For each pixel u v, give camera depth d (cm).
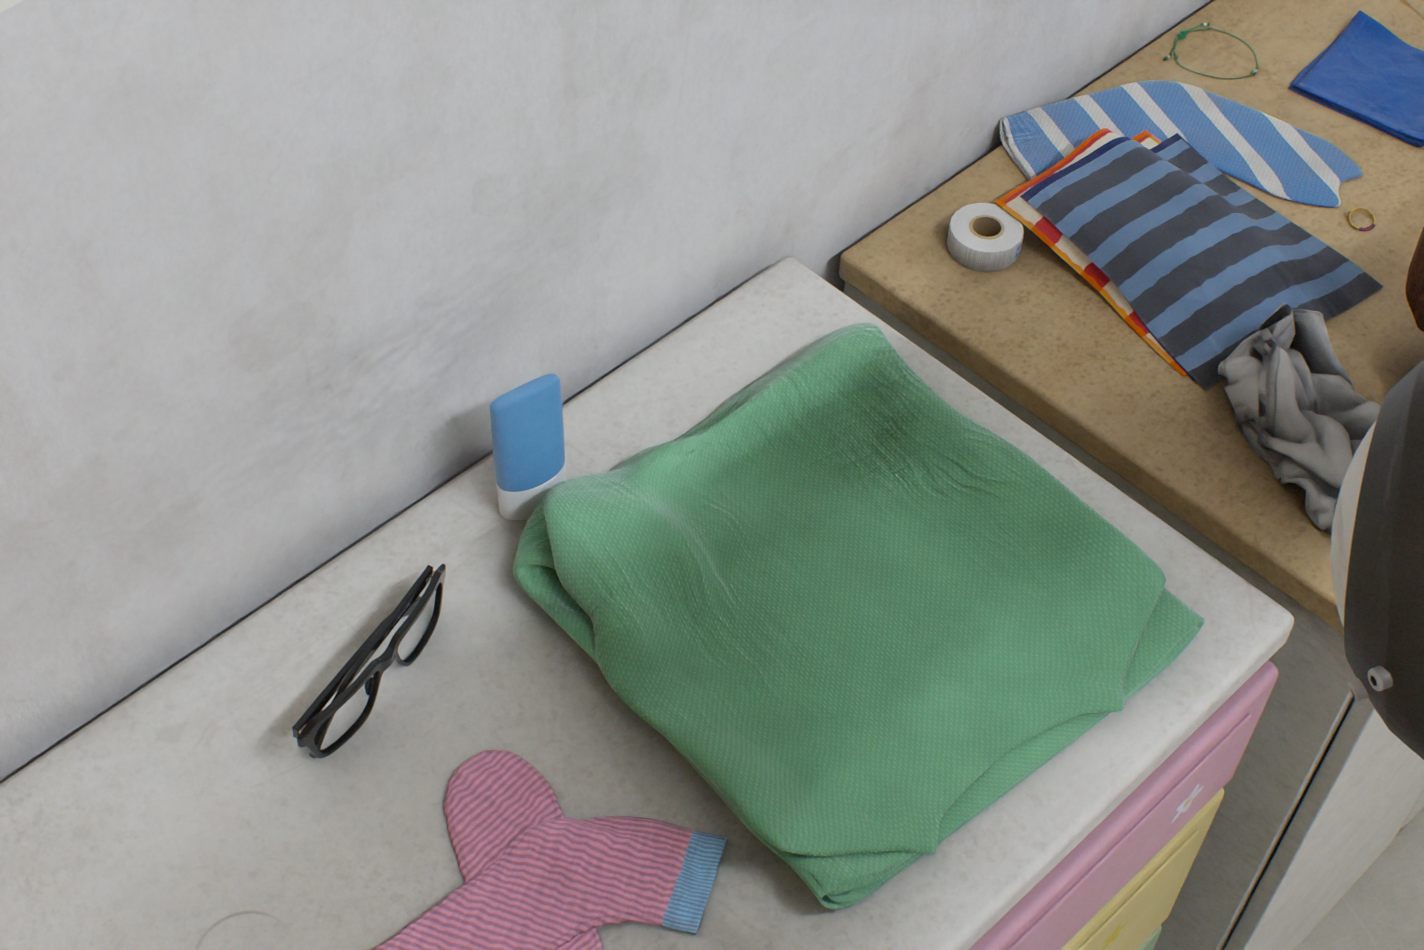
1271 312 139.2
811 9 125.4
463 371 121.3
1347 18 165.2
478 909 104.3
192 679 114.1
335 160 101.7
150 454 104.7
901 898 106.1
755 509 120.5
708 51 120.0
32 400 96.0
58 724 112.6
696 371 131.0
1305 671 132.5
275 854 106.8
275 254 102.6
